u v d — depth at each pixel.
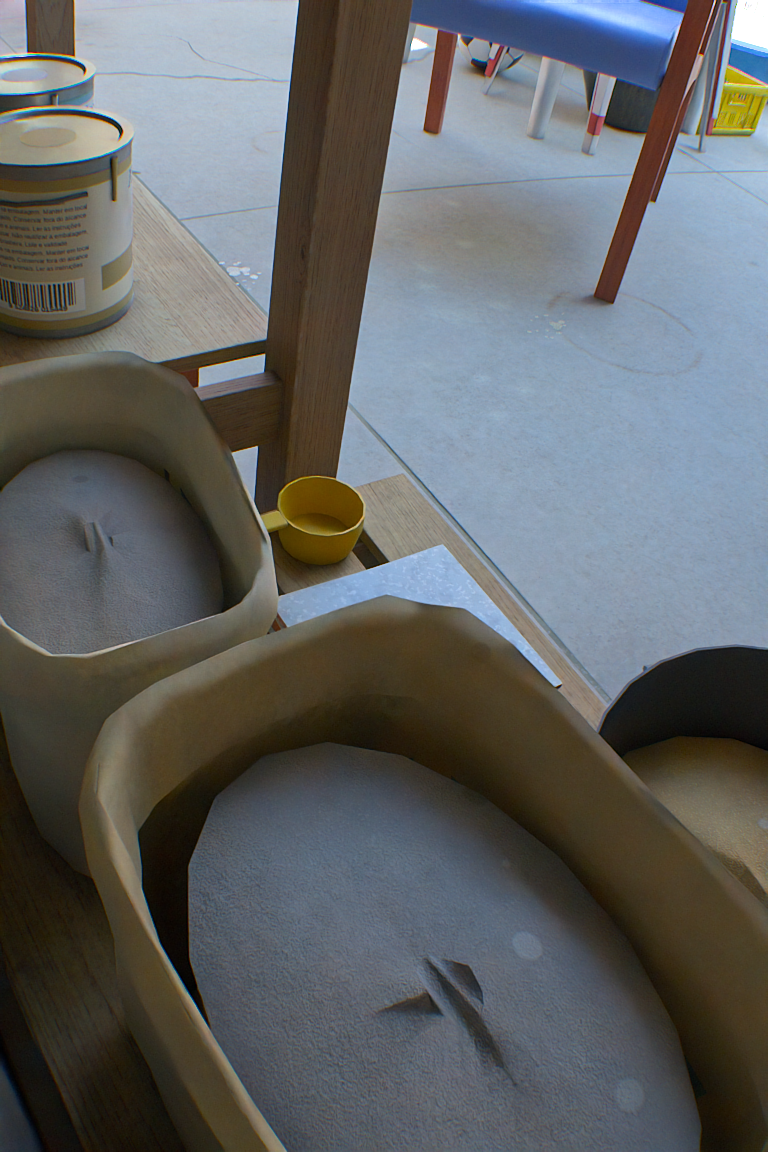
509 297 1.581
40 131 0.828
